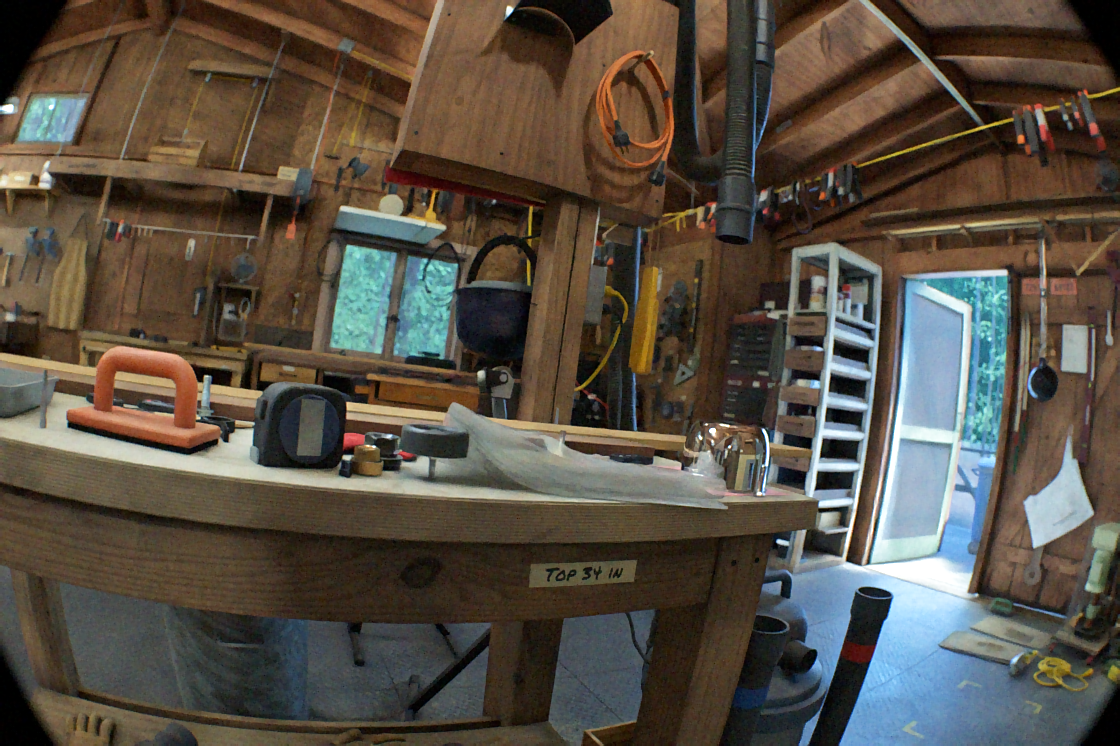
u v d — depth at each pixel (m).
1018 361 2.647
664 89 1.193
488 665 1.245
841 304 3.299
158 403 0.545
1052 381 2.164
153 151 3.022
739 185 1.090
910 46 2.034
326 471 0.446
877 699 1.567
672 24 1.273
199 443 0.406
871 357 3.443
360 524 0.405
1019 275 2.650
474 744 0.934
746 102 1.097
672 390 4.469
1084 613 1.910
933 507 3.707
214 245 3.660
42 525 0.298
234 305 3.745
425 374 3.424
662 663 0.667
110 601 1.366
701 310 4.263
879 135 3.008
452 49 1.024
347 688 1.410
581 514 0.492
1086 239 2.148
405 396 3.110
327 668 1.494
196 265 3.603
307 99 3.877
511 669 1.052
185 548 0.368
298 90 3.830
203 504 0.347
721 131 3.323
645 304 1.335
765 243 4.499
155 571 0.354
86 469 0.299
